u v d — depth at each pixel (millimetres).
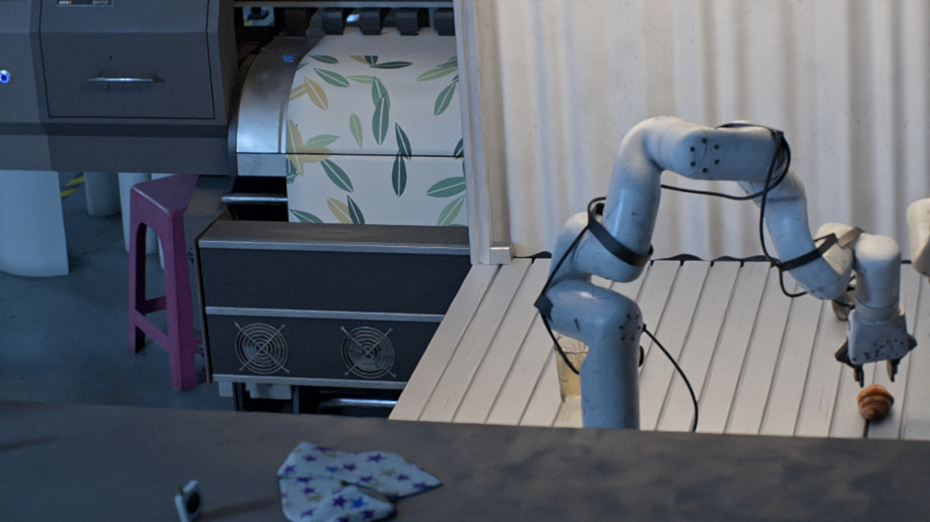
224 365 5792
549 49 5270
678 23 5214
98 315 7304
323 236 5669
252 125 5825
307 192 5814
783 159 4253
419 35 6009
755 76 5222
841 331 4966
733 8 5167
